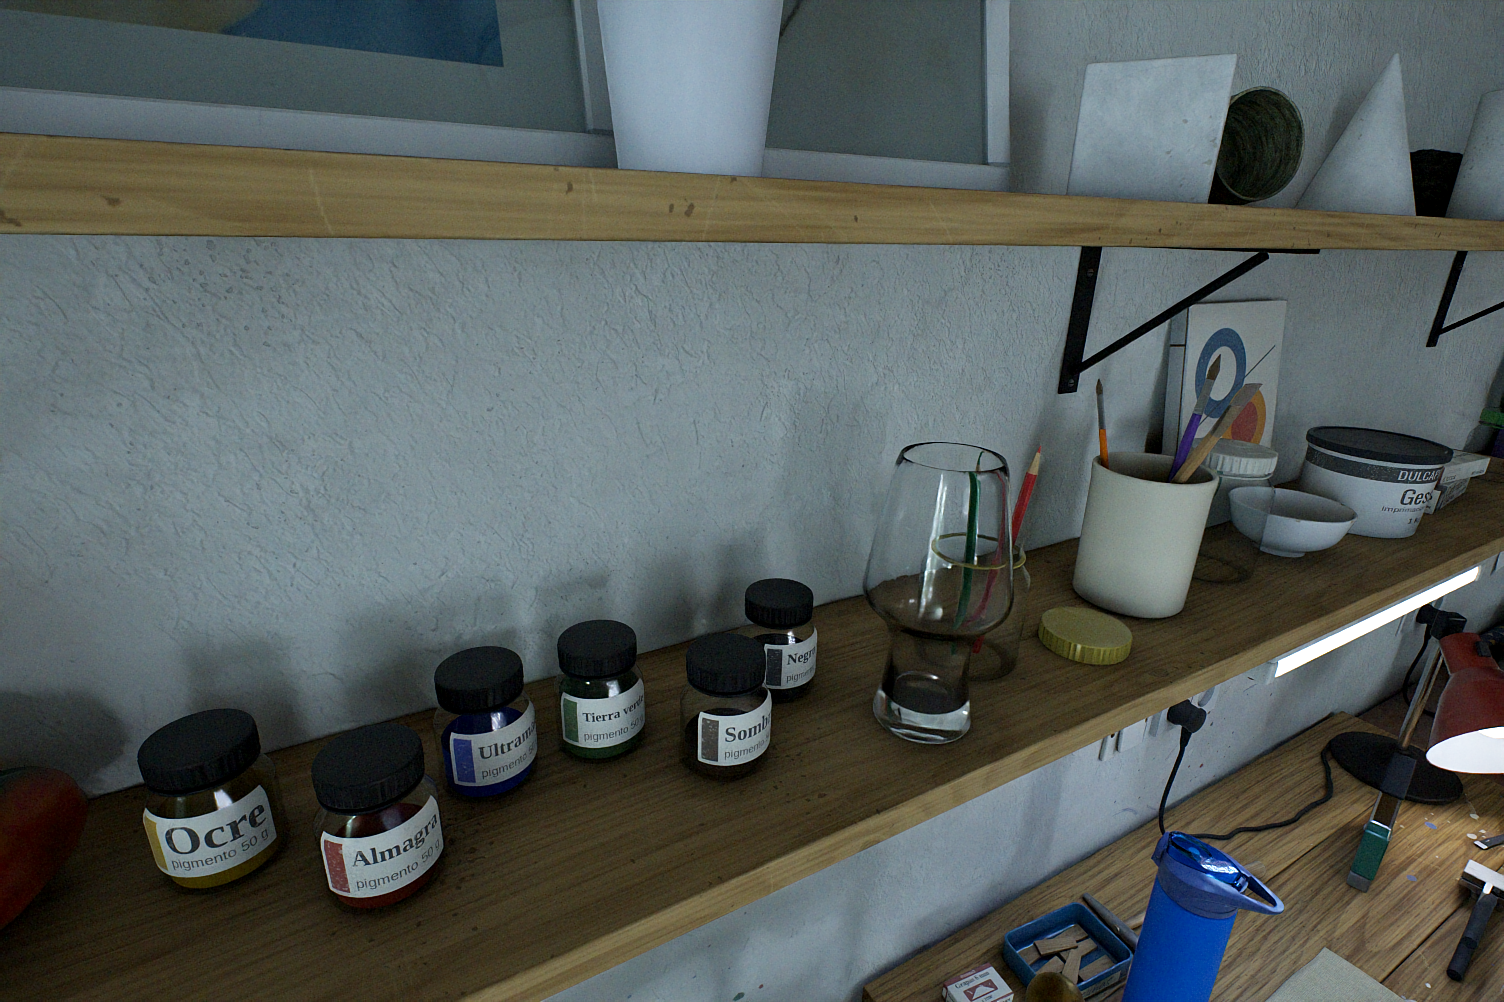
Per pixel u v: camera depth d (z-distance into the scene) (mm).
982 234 326
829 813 420
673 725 490
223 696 437
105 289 356
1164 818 1116
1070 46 599
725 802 426
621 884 372
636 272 481
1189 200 429
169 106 295
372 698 482
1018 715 509
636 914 356
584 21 368
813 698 522
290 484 421
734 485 570
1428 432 1205
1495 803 1163
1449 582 814
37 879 325
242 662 437
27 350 349
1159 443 836
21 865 319
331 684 466
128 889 362
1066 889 992
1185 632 621
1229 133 623
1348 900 986
